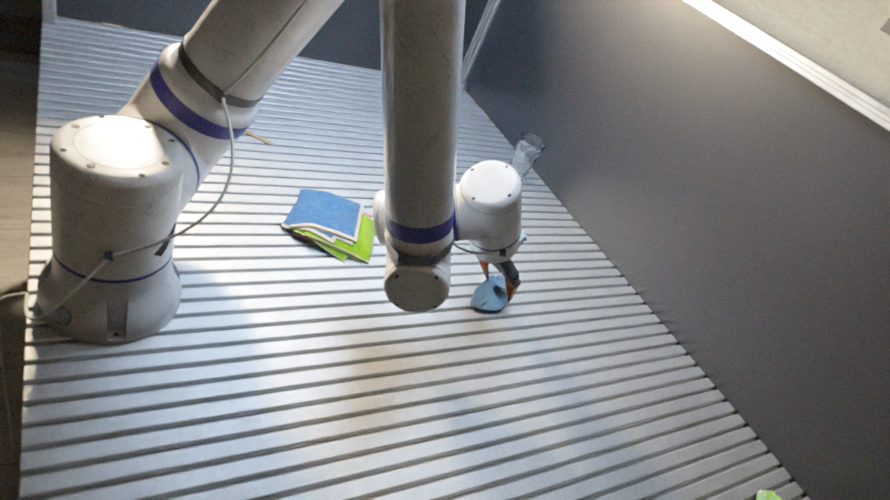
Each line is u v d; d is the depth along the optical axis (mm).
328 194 1263
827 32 1737
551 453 997
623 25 1532
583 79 1653
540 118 1804
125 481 724
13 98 2563
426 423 948
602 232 1599
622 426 1114
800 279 1166
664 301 1434
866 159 1066
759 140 1233
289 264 1109
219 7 767
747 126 1255
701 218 1349
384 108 716
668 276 1424
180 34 1639
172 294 896
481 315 1205
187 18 1618
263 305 1009
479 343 1139
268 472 793
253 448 807
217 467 768
